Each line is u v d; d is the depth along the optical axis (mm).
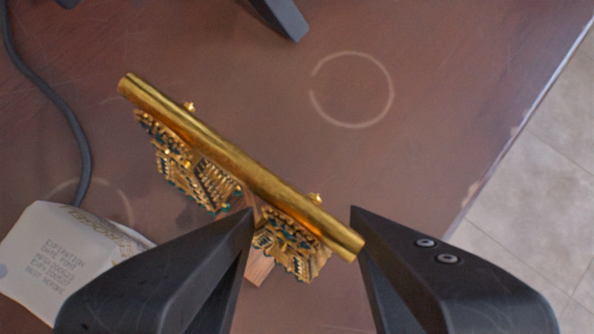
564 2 309
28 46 281
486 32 299
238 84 280
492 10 305
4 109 268
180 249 99
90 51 282
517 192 1004
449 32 298
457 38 297
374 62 289
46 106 270
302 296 245
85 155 256
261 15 284
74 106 271
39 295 143
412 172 269
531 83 290
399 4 302
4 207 252
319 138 272
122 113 271
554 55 297
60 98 267
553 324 69
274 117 275
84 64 279
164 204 256
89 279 144
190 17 292
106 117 270
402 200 263
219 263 103
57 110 270
